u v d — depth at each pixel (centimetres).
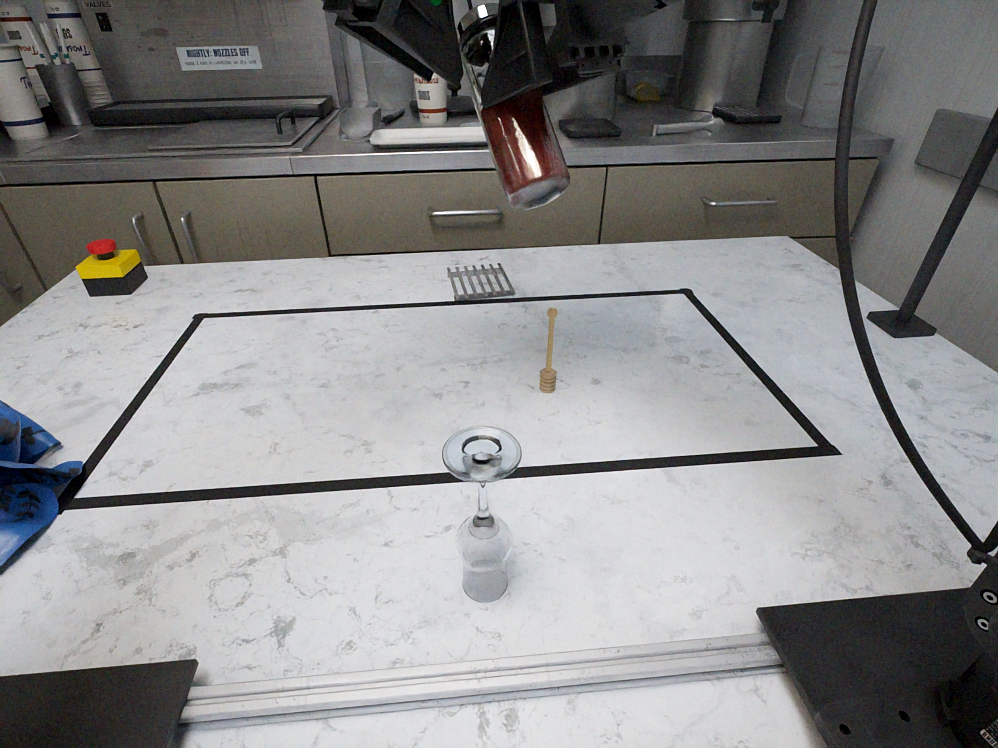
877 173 116.5
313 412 62.5
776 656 36.5
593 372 68.3
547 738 34.5
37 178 100.7
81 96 131.1
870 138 106.5
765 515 49.1
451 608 42.0
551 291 87.6
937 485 25.0
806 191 111.5
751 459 55.0
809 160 108.7
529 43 38.6
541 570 44.7
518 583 43.7
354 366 70.3
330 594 43.2
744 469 53.9
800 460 54.8
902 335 73.7
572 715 35.6
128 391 66.5
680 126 111.0
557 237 114.0
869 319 78.0
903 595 39.4
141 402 64.5
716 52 127.0
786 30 145.1
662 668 36.0
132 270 89.6
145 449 57.7
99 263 86.3
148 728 32.9
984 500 50.1
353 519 49.4
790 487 51.8
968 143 93.7
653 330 76.8
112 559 46.2
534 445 57.3
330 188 105.2
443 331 77.4
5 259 109.2
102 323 81.0
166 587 43.9
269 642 40.0
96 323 81.0
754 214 113.7
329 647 39.6
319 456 56.4
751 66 128.0
